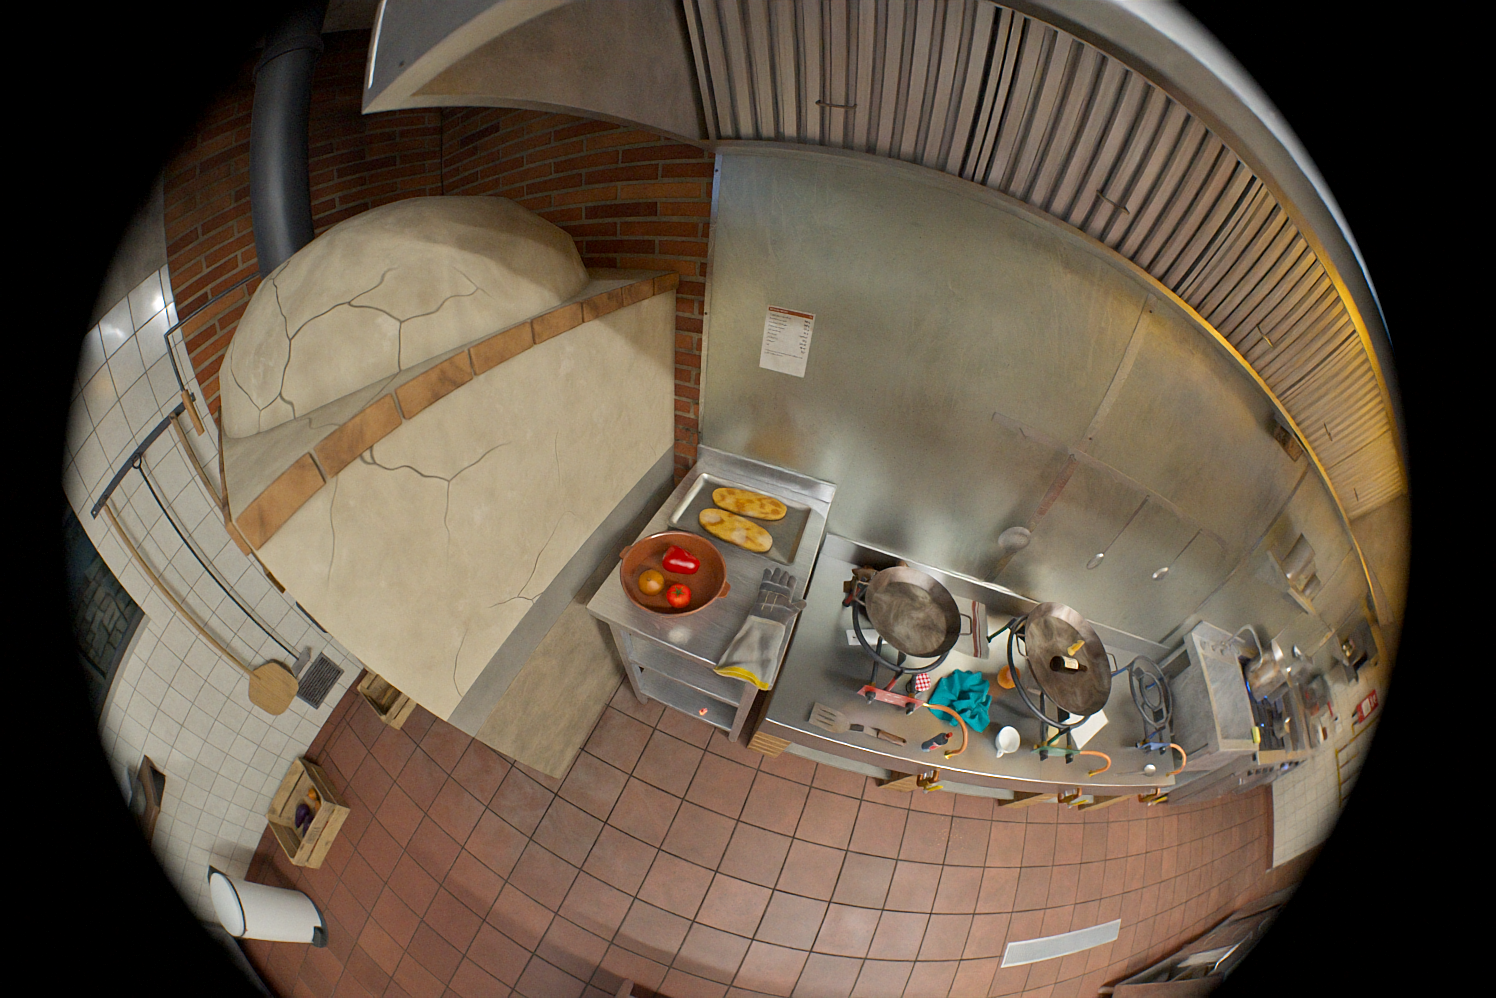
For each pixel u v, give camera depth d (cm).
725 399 130.4
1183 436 66.3
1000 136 40.2
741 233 91.5
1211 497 67.9
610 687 161.1
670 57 40.1
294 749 78.8
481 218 52.8
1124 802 106.1
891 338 96.9
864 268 87.0
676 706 146.1
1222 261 23.3
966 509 121.5
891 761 105.4
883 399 109.8
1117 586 109.5
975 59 26.2
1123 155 25.2
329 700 107.9
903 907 95.2
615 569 109.9
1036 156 40.3
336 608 37.1
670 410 137.7
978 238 69.2
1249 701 57.9
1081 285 62.6
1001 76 26.9
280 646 81.6
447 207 47.2
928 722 107.2
